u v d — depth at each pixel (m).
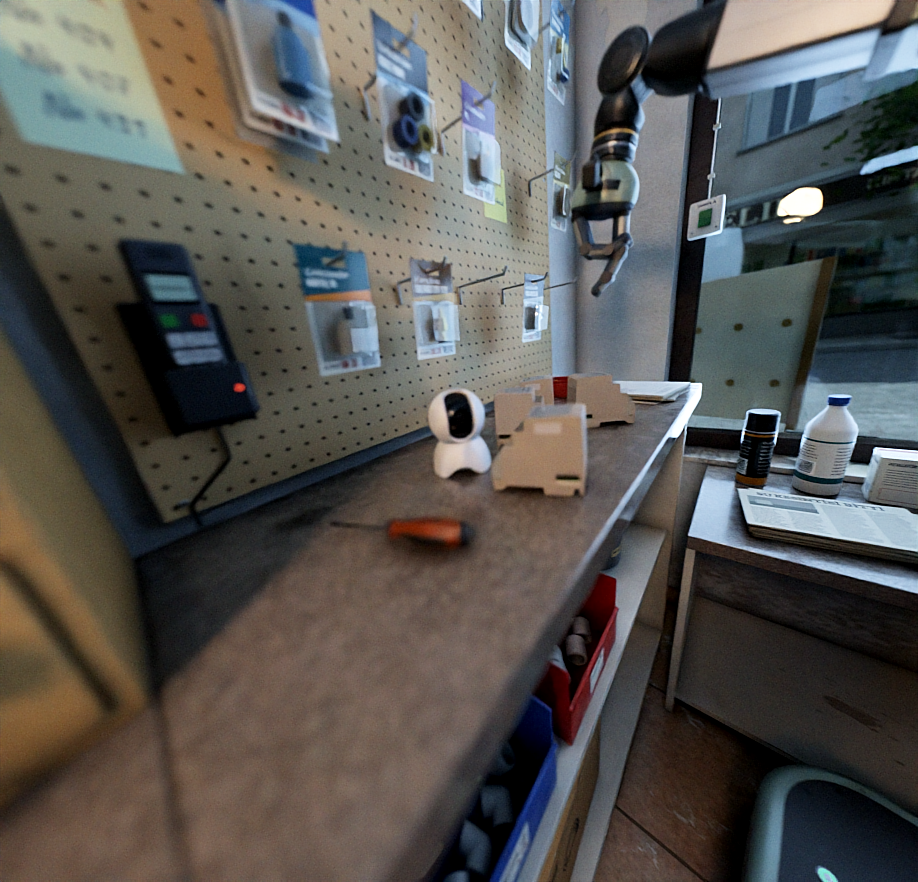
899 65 0.294
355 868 0.105
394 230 0.495
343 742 0.140
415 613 0.203
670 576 1.184
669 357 1.020
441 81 0.526
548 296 0.891
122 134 0.278
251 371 0.374
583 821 0.610
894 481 0.675
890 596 0.505
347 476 0.452
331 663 0.177
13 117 0.238
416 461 0.476
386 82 0.371
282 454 0.412
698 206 0.793
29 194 0.248
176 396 0.287
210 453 0.355
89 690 0.148
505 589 0.213
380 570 0.248
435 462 0.416
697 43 0.337
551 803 0.403
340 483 0.430
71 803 0.132
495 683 0.156
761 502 0.709
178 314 0.288
